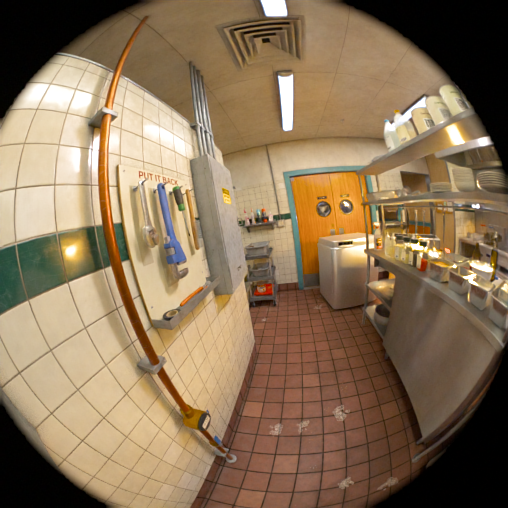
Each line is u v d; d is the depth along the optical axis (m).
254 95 1.227
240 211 3.006
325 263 2.283
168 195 0.598
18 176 0.088
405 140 0.537
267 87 1.097
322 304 2.379
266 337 1.930
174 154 0.654
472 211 0.760
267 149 2.580
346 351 1.365
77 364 0.209
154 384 0.410
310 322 2.025
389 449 0.275
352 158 2.259
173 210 0.627
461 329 0.254
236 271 1.000
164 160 0.587
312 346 1.593
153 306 0.478
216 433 0.644
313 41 0.403
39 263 0.171
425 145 0.402
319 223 2.767
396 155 0.680
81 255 0.278
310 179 2.614
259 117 1.688
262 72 0.870
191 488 0.260
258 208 2.916
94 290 0.304
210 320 0.848
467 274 0.321
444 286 0.463
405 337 0.764
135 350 0.385
